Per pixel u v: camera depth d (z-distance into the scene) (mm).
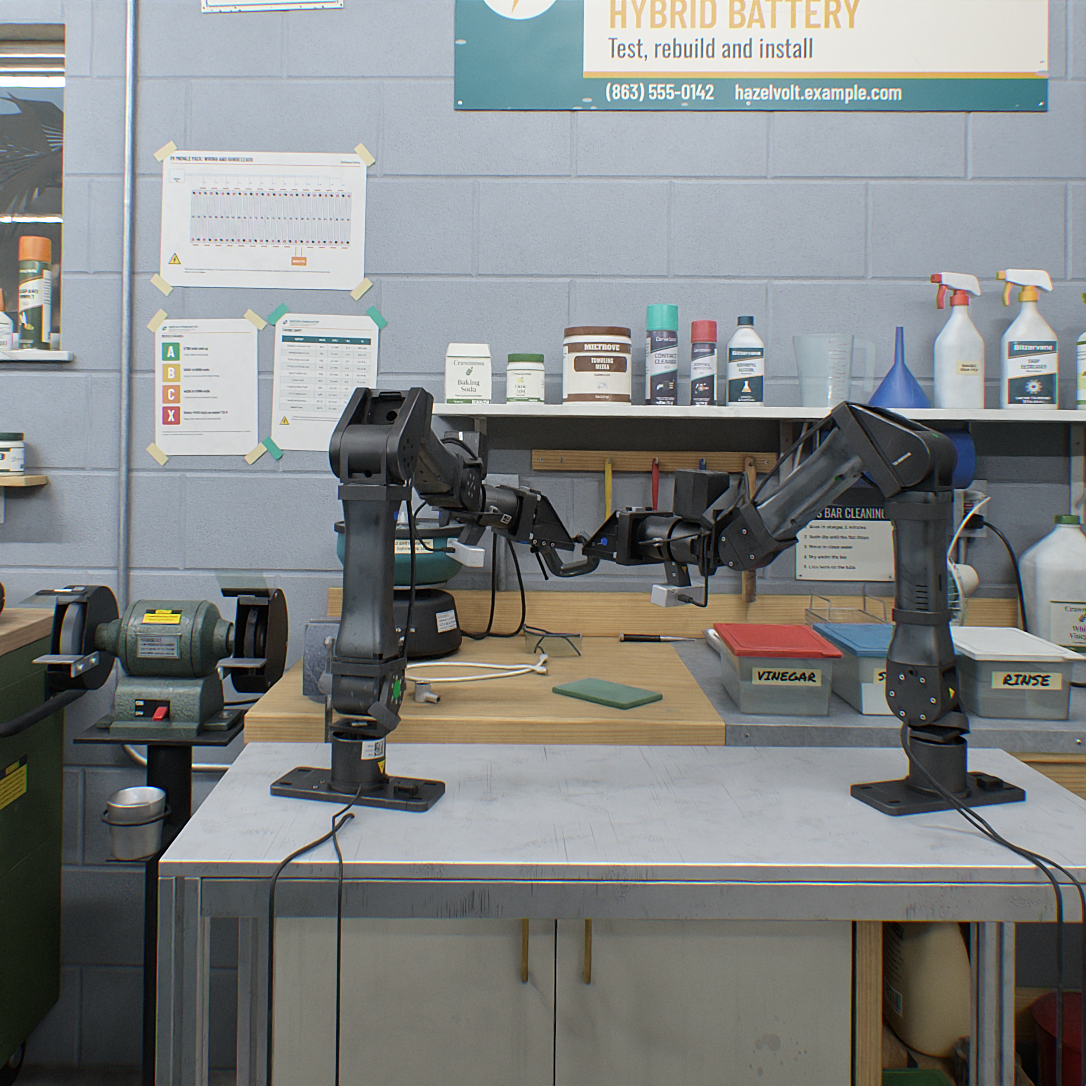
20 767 1968
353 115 2184
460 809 1127
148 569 2185
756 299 2154
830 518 2137
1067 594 1947
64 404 2194
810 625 2019
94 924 2176
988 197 2142
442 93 2179
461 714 1532
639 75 2161
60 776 2143
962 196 2144
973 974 1357
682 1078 1543
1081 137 2138
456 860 992
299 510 2176
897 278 2147
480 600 2140
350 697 1166
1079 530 2004
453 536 1910
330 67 2186
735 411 1917
